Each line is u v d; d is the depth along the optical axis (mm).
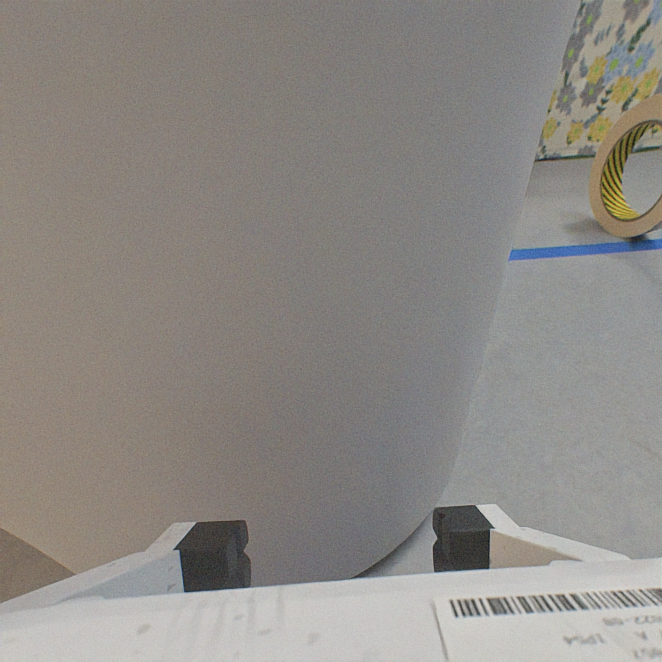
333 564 174
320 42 63
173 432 101
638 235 499
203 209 70
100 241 69
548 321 369
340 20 64
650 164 693
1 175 63
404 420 137
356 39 66
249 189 71
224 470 114
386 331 106
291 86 65
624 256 460
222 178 68
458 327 130
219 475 115
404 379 124
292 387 102
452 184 93
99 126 60
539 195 602
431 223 95
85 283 73
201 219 71
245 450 111
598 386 307
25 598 65
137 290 76
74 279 72
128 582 72
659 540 220
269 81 63
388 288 98
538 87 103
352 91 69
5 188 63
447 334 127
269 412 105
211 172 67
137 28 57
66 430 96
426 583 51
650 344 343
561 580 50
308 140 70
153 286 76
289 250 80
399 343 112
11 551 218
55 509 121
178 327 82
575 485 245
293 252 81
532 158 126
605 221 503
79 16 56
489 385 309
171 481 113
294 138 69
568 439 270
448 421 167
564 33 106
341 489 141
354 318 98
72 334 79
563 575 52
